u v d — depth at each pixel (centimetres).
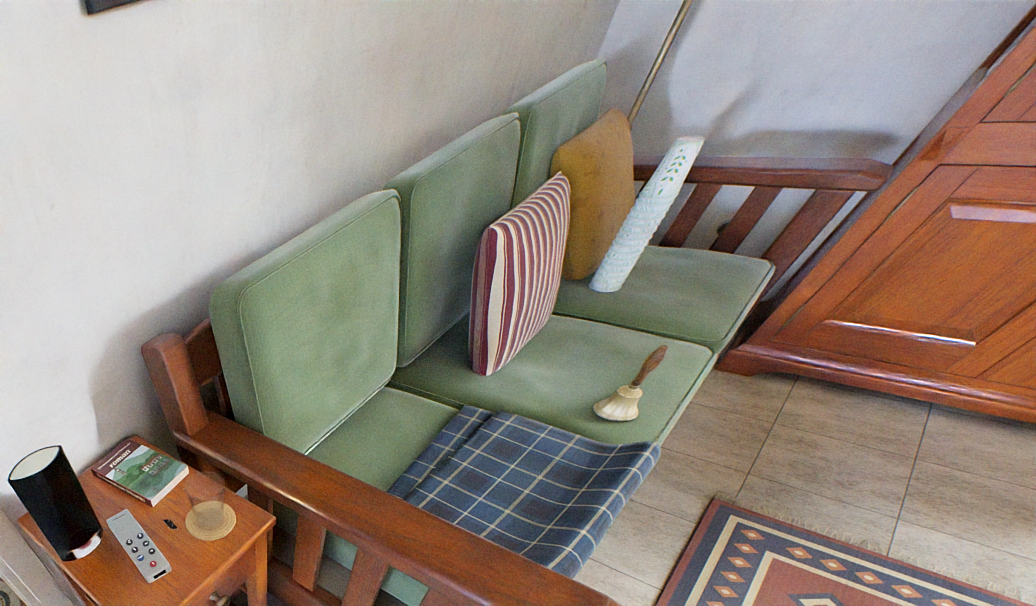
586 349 114.9
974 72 118.9
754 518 124.3
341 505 73.1
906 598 105.7
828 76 135.2
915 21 122.0
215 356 88.7
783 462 134.5
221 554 74.4
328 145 95.5
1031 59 98.2
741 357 156.2
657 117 162.0
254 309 75.9
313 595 100.0
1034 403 123.1
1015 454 124.0
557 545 76.8
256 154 84.1
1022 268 113.0
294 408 92.1
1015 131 103.8
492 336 108.5
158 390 88.3
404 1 89.3
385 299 98.6
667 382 102.8
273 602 134.0
